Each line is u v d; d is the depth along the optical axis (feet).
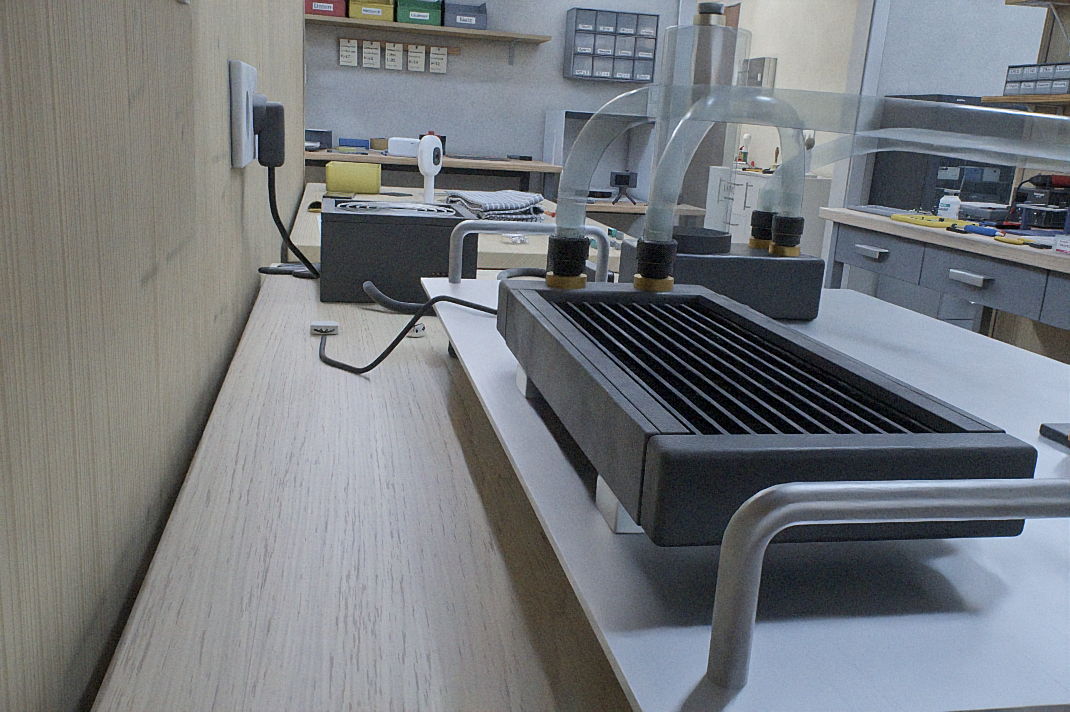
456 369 2.290
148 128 1.403
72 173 0.997
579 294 1.646
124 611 1.277
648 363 1.257
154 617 1.123
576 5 14.457
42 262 0.896
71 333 0.997
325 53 13.890
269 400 1.958
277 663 1.046
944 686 0.767
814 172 19.261
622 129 14.914
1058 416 1.569
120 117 1.219
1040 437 1.448
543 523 1.035
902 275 8.947
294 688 1.003
